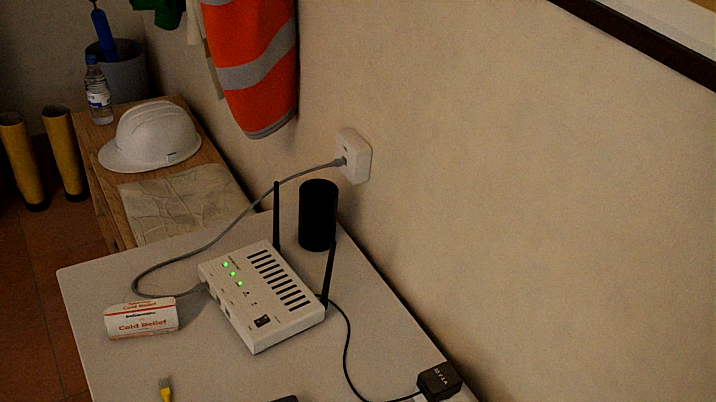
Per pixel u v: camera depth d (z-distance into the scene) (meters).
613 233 0.680
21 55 2.308
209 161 1.870
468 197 0.894
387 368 0.995
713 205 0.569
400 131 1.007
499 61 0.764
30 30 2.274
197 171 1.735
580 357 0.778
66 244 2.195
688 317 0.625
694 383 0.639
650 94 0.595
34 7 2.236
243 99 1.231
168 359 0.972
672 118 0.582
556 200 0.742
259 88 1.221
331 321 1.058
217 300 1.053
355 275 1.145
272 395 0.940
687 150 0.577
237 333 1.022
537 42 0.702
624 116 0.627
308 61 1.239
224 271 1.073
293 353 1.002
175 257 1.140
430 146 0.943
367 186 1.160
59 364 1.824
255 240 1.193
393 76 0.982
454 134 0.883
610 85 0.632
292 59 1.244
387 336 1.044
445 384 0.894
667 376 0.667
